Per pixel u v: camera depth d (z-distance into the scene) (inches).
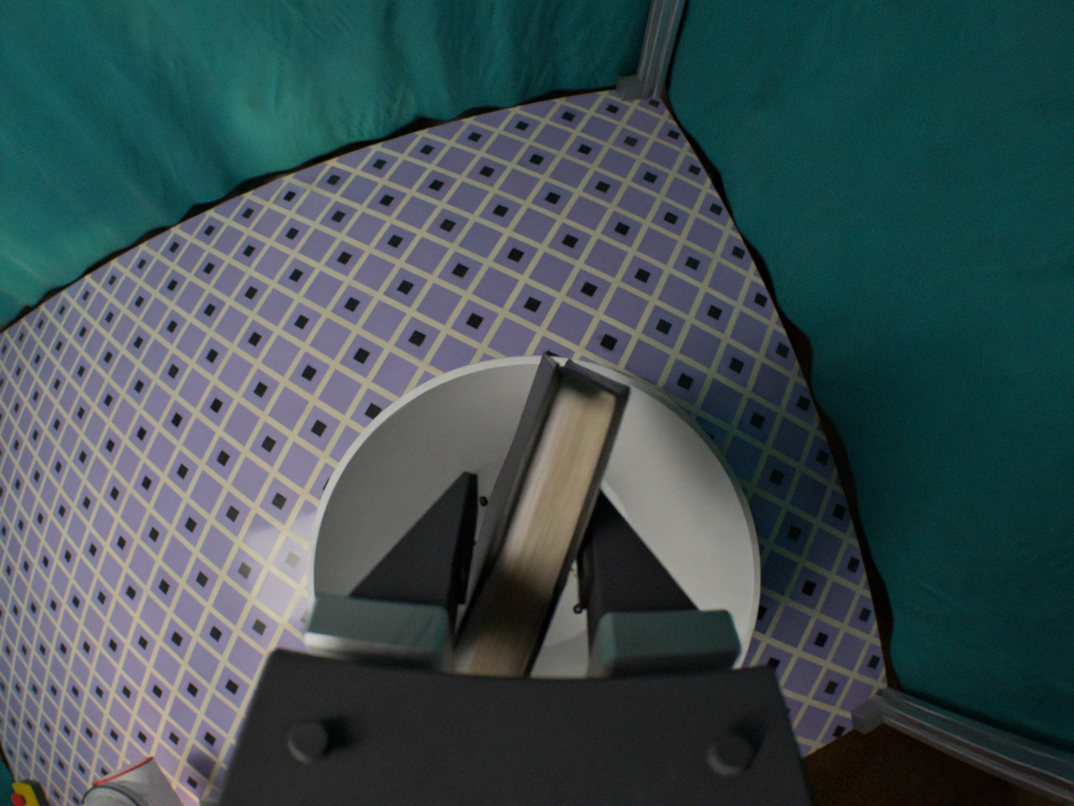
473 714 2.34
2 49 11.16
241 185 34.75
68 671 22.40
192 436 26.76
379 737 2.16
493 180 30.60
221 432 26.80
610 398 4.11
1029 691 11.31
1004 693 12.99
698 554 15.55
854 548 24.56
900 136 14.40
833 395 24.93
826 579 24.20
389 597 3.44
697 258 29.05
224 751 21.83
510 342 27.84
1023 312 11.64
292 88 24.75
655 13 25.37
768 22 19.07
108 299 29.45
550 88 32.26
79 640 23.12
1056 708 9.59
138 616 23.85
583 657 20.40
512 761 2.11
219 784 21.14
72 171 21.37
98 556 24.74
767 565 24.56
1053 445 10.92
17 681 21.61
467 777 2.01
